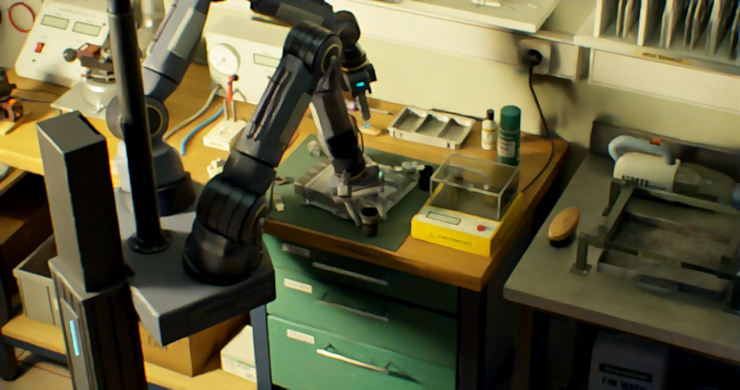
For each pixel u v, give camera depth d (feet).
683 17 9.756
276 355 11.358
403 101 11.790
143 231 9.347
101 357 9.400
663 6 9.811
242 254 8.949
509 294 9.785
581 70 10.899
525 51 10.799
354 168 9.779
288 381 11.463
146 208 9.241
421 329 10.514
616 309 9.549
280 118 8.735
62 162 8.568
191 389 12.088
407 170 10.595
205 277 9.077
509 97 11.316
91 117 11.659
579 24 10.693
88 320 9.163
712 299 9.623
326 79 9.013
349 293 10.636
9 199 13.937
